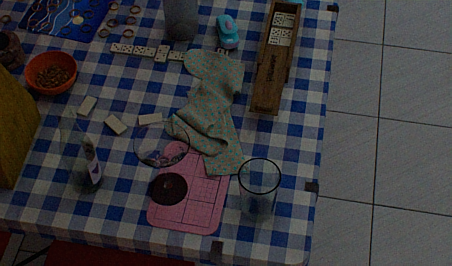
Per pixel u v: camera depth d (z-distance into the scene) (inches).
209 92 52.25
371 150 84.39
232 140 50.04
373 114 87.79
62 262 56.67
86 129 50.92
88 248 57.42
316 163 48.91
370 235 77.38
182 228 45.73
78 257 56.93
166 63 54.84
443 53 94.08
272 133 50.55
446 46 94.87
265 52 53.05
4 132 45.14
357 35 96.32
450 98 89.27
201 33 56.83
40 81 52.97
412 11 99.10
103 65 54.77
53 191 47.69
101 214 46.55
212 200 47.02
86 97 52.38
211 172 47.95
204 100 52.15
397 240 76.95
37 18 57.90
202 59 54.94
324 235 77.40
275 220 46.16
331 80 91.33
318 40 56.23
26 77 51.81
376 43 95.38
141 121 50.94
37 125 50.97
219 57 54.54
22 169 48.82
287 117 51.44
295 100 52.43
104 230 45.81
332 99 89.36
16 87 46.24
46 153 49.64
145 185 47.92
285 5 56.31
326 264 75.26
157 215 46.35
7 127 45.53
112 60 55.08
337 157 83.80
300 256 44.54
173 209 46.62
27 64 52.56
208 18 57.89
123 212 46.63
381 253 76.01
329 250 76.28
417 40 95.61
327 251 76.20
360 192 80.77
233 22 55.27
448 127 86.55
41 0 59.24
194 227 45.77
